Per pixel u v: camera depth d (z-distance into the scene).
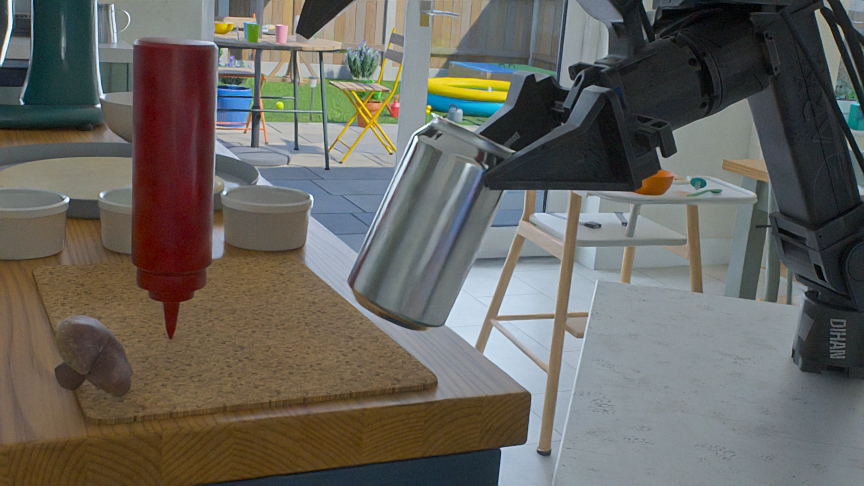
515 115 0.679
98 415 0.616
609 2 0.615
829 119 0.797
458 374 0.735
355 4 11.159
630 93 0.629
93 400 0.636
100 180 1.197
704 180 2.654
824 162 0.806
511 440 0.716
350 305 0.854
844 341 0.857
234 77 7.432
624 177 0.601
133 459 0.610
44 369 0.686
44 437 0.592
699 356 0.889
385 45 11.376
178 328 0.770
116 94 1.519
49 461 0.590
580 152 0.608
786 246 0.869
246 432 0.635
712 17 0.664
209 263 0.728
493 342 3.511
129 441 0.606
